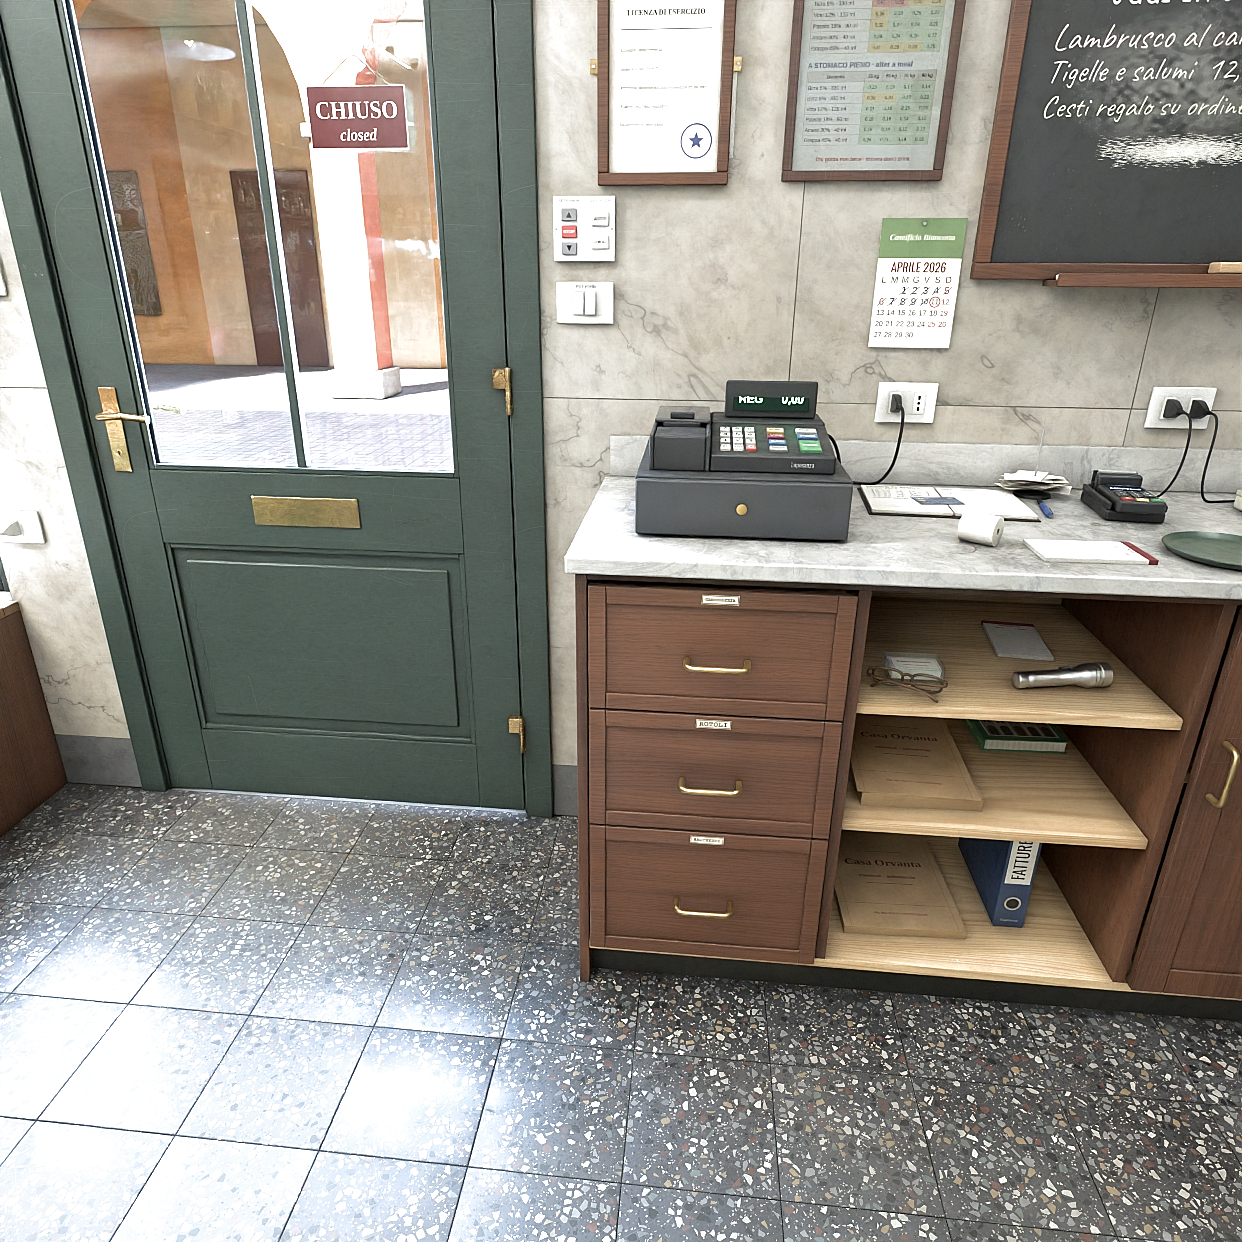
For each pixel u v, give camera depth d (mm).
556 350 1822
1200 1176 1370
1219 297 1655
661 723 1473
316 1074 1536
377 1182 1355
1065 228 1624
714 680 1437
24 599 2194
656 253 1730
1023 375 1744
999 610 1861
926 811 1576
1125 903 1567
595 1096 1498
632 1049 1589
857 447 1814
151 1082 1520
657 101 1621
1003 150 1580
